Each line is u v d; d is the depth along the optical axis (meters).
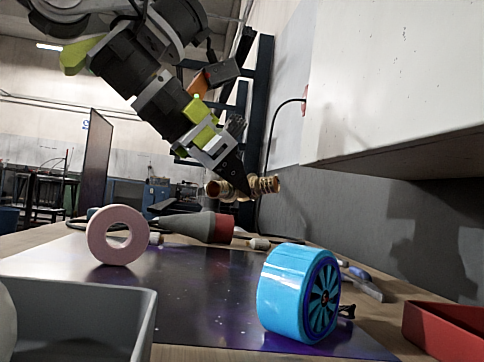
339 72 0.525
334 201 1.004
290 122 1.582
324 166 0.623
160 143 10.237
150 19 0.424
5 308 0.139
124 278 0.399
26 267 0.394
